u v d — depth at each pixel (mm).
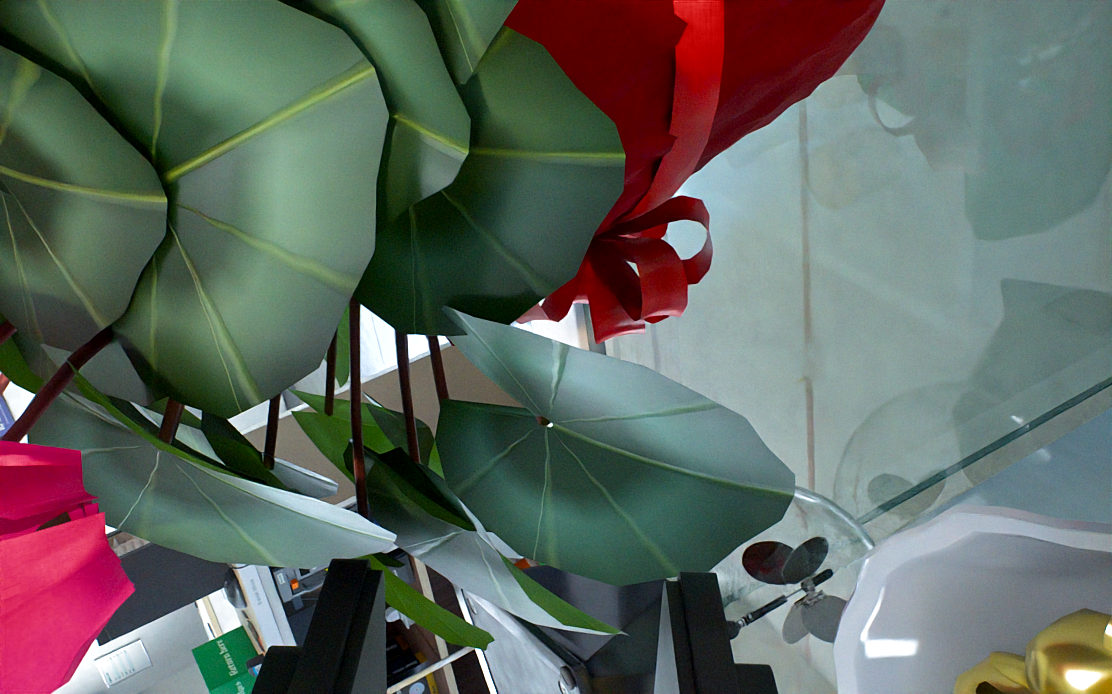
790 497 196
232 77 167
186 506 220
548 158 176
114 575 165
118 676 10234
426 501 268
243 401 183
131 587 167
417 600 272
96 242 189
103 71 174
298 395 321
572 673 309
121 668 10215
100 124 176
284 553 227
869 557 267
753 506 199
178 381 190
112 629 2905
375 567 266
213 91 169
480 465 217
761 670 163
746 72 265
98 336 201
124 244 186
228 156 174
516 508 219
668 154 265
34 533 158
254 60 165
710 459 193
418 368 3354
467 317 184
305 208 170
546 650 322
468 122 162
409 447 287
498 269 186
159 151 178
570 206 178
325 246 170
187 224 181
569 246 180
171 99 172
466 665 3884
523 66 168
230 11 162
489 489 219
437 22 161
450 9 158
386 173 171
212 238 179
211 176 176
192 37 166
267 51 164
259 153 171
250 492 209
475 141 179
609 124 170
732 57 260
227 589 2925
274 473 292
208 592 2992
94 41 171
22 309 208
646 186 274
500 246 185
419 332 196
